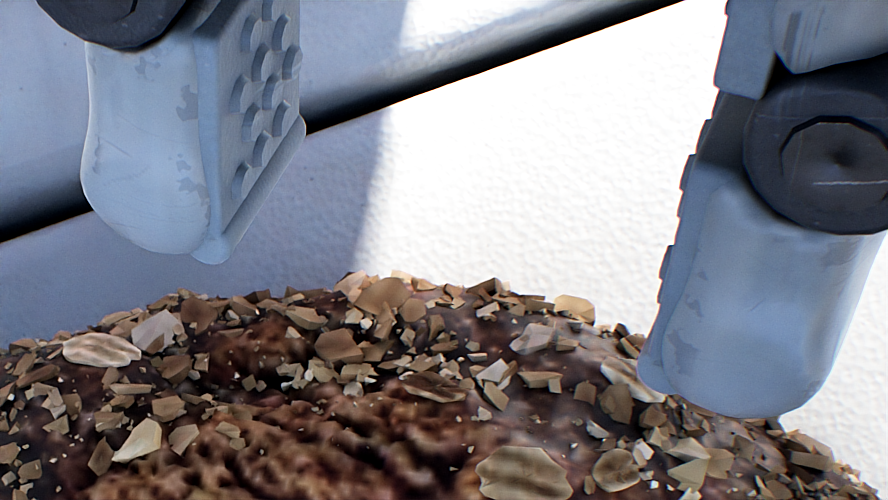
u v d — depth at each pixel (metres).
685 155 0.315
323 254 0.319
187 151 0.174
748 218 0.157
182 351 0.271
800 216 0.155
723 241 0.159
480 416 0.255
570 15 0.324
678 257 0.163
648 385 0.172
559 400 0.258
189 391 0.267
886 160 0.148
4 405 0.268
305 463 0.254
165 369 0.270
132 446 0.258
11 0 0.330
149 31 0.168
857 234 0.154
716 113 0.161
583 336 0.268
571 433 0.255
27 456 0.262
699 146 0.162
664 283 0.165
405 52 0.322
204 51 0.168
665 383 0.171
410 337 0.269
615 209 0.315
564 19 0.324
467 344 0.266
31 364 0.271
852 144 0.149
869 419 0.307
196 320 0.276
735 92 0.152
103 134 0.178
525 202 0.317
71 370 0.269
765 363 0.164
